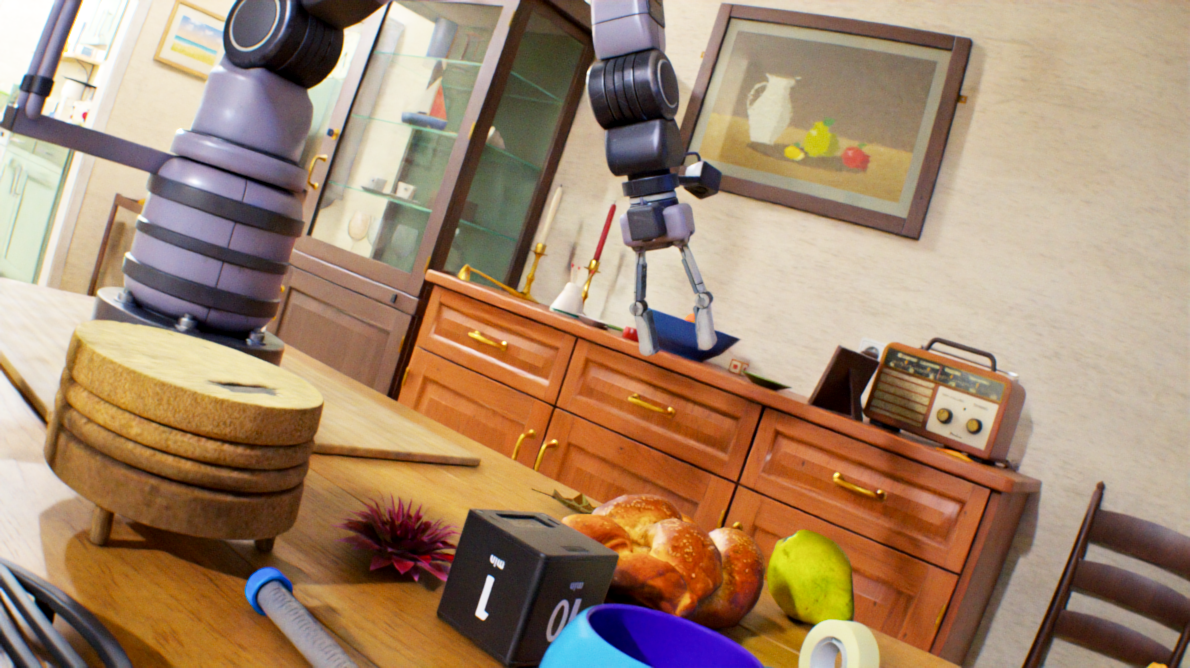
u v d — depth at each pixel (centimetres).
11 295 87.4
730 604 63.6
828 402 191.7
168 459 42.6
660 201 73.7
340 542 58.4
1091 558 191.2
